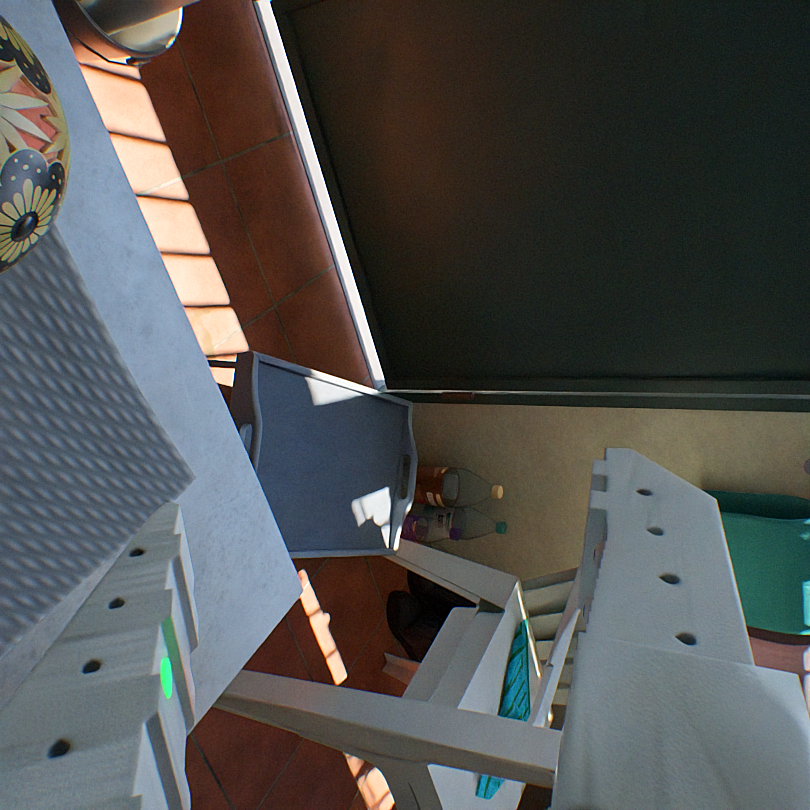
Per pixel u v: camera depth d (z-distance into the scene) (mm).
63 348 259
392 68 1403
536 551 1878
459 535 1744
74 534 265
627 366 1493
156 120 1267
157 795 71
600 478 107
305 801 1661
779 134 1159
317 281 1648
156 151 1268
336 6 1393
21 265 246
